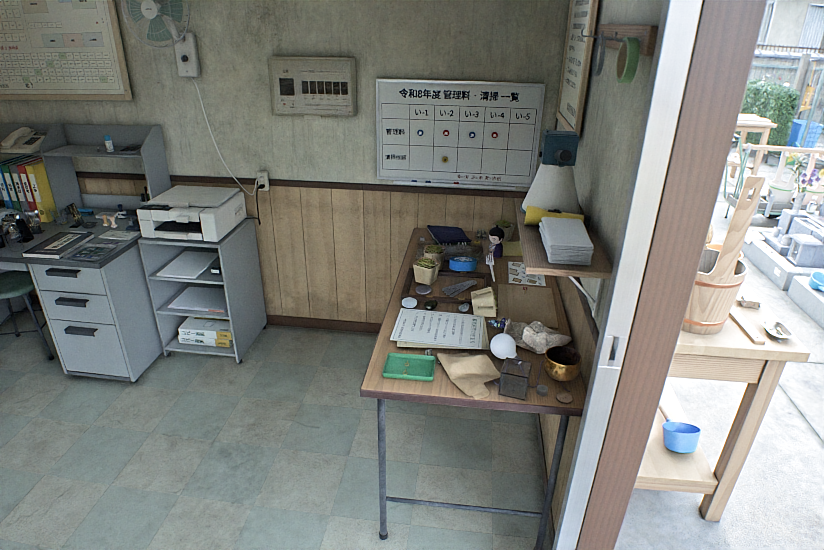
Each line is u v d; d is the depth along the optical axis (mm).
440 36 2340
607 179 1455
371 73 2448
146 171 2583
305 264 2941
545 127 2458
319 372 2738
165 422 2373
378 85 2451
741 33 860
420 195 2680
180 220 2420
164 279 2593
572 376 1493
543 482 2090
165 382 2635
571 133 1571
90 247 2417
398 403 2527
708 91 907
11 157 2878
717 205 5377
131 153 2576
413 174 2622
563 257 1313
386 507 1798
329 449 2248
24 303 3214
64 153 2597
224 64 2511
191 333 2793
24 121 2771
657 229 1028
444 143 2534
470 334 1740
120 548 1789
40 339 2957
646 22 1176
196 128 2672
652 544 1840
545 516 1707
